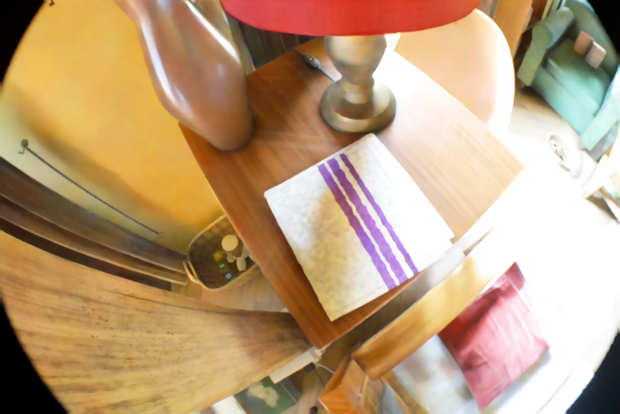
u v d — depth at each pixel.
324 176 0.503
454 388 0.781
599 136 1.215
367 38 0.383
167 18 0.291
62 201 0.637
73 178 0.747
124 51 0.600
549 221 1.339
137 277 1.179
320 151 0.542
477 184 0.475
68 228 0.647
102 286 0.227
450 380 0.798
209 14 0.573
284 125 0.577
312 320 0.427
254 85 0.637
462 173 0.488
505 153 0.490
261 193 0.524
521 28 1.365
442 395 0.780
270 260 0.473
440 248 0.428
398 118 0.550
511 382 0.672
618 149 1.001
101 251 0.864
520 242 0.767
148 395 0.180
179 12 0.298
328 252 0.450
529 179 1.460
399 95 0.573
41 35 0.378
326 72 0.623
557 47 1.363
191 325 0.356
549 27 1.171
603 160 1.272
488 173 0.480
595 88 1.170
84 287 0.199
